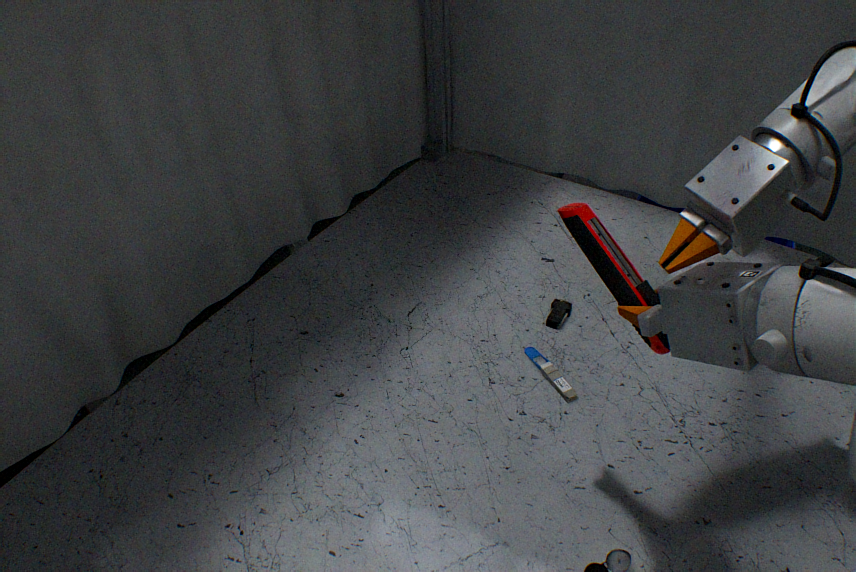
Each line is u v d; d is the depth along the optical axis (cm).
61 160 63.0
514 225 111.3
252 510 64.7
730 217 44.0
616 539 60.7
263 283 99.2
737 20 89.0
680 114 103.4
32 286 63.8
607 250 49.3
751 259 100.9
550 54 111.2
